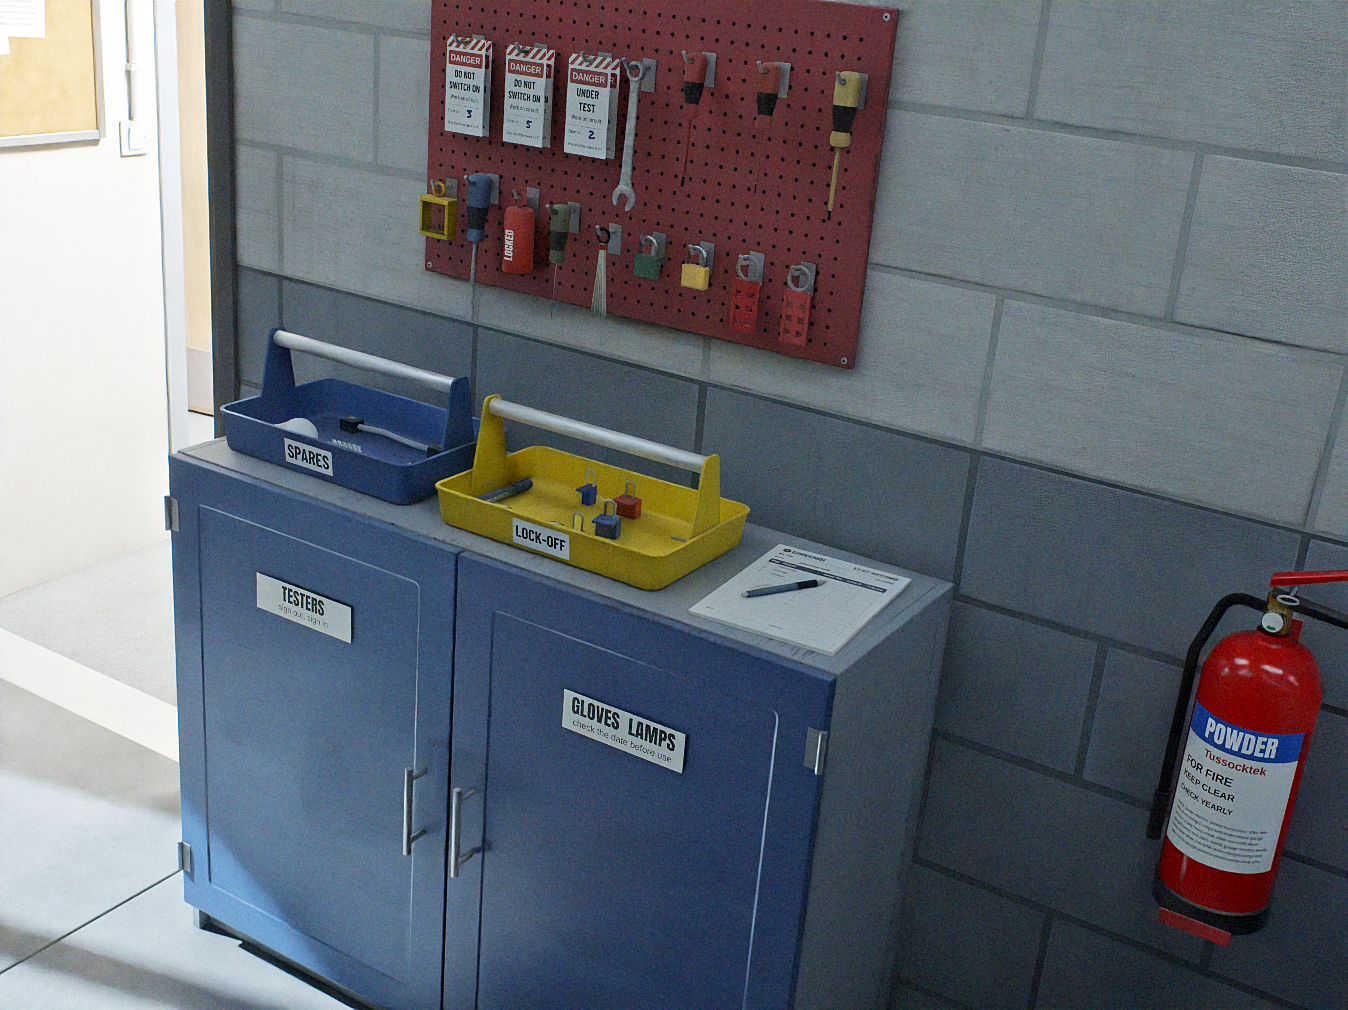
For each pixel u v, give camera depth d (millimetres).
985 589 2247
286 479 2445
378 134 2629
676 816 2144
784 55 2181
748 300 2281
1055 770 2266
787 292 2244
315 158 2720
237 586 2511
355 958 2599
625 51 2315
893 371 2235
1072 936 2322
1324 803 2067
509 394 2624
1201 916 2011
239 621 2531
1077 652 2199
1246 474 2008
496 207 2517
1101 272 2040
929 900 2442
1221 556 2053
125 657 3802
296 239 2793
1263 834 1962
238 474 2457
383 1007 2591
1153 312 2017
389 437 2620
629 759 2163
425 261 2627
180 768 2717
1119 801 2225
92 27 3837
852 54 2127
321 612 2416
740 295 2319
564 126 2407
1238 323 1963
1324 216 1878
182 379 4385
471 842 2374
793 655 2003
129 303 4166
